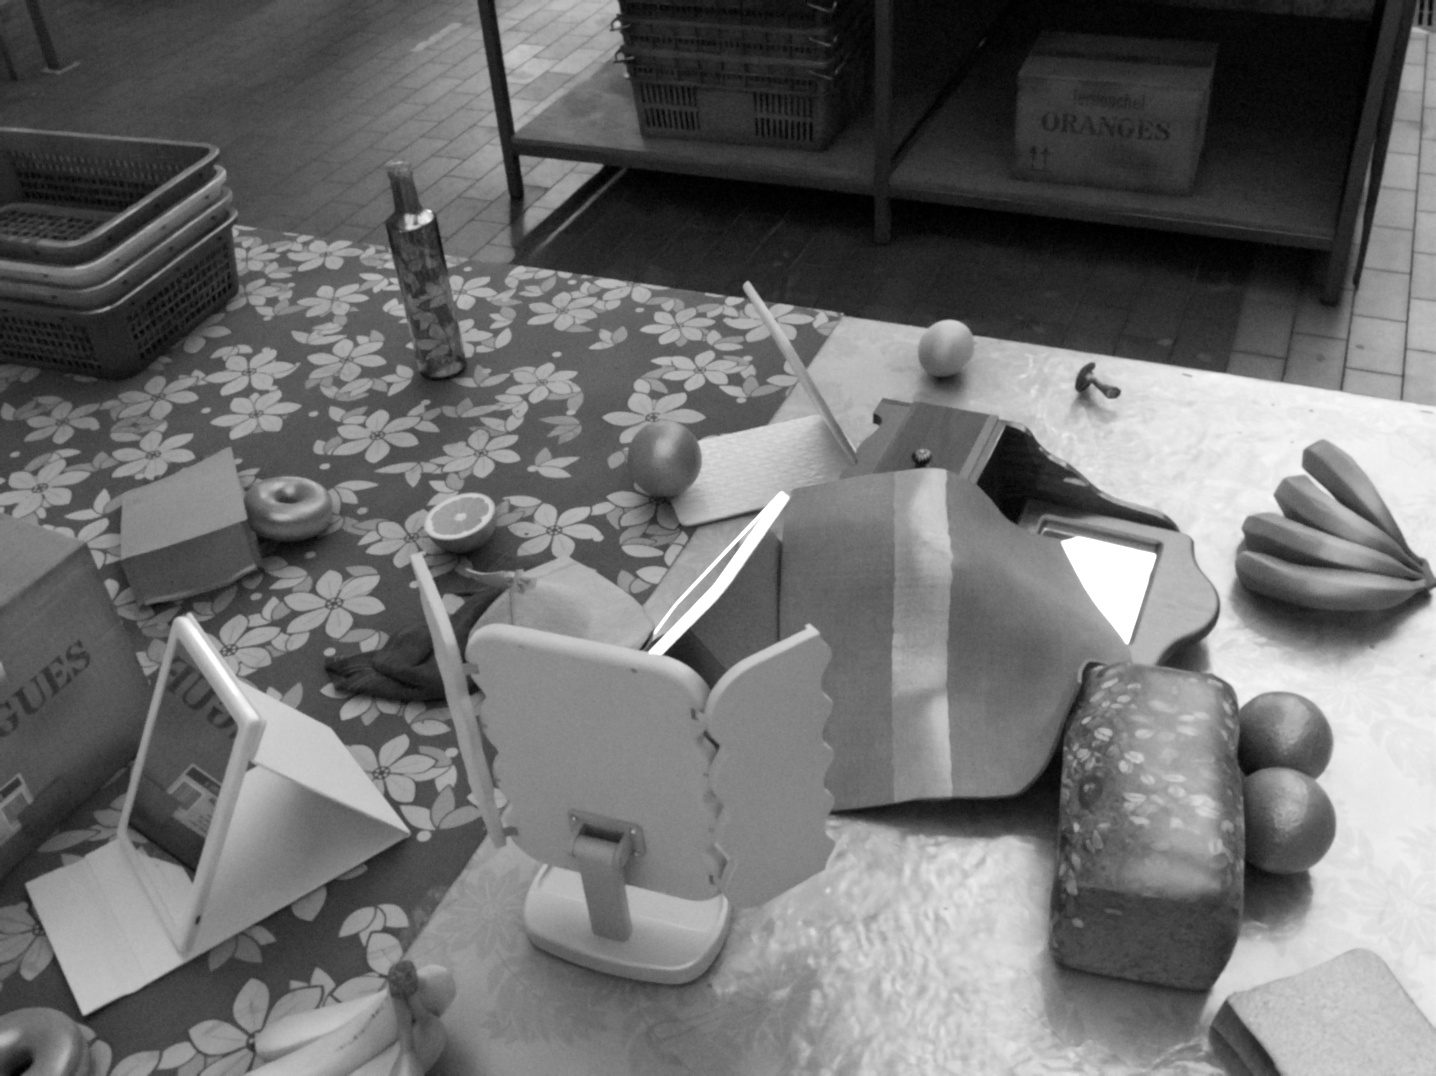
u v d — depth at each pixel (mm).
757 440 1580
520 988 1045
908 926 1065
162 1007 1049
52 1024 996
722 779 921
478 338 1815
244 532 1426
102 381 1797
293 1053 971
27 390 1792
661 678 886
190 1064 1009
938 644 1203
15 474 1638
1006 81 4019
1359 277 3235
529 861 1139
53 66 5285
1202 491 1462
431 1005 956
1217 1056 962
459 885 1124
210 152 1843
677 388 1687
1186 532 1411
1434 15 4783
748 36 3568
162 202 1773
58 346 1782
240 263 2039
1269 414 1564
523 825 1040
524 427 1642
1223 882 937
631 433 1617
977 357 1700
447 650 934
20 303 1735
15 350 1820
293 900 1117
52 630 1142
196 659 1076
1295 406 1573
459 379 1738
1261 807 1038
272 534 1460
